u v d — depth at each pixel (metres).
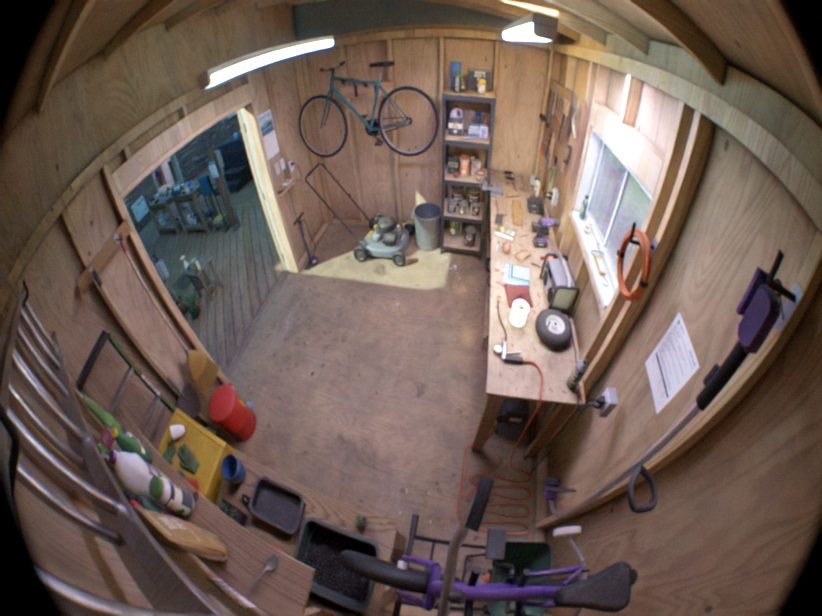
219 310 3.108
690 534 0.398
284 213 3.102
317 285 3.306
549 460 1.886
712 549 0.278
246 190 5.442
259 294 3.286
